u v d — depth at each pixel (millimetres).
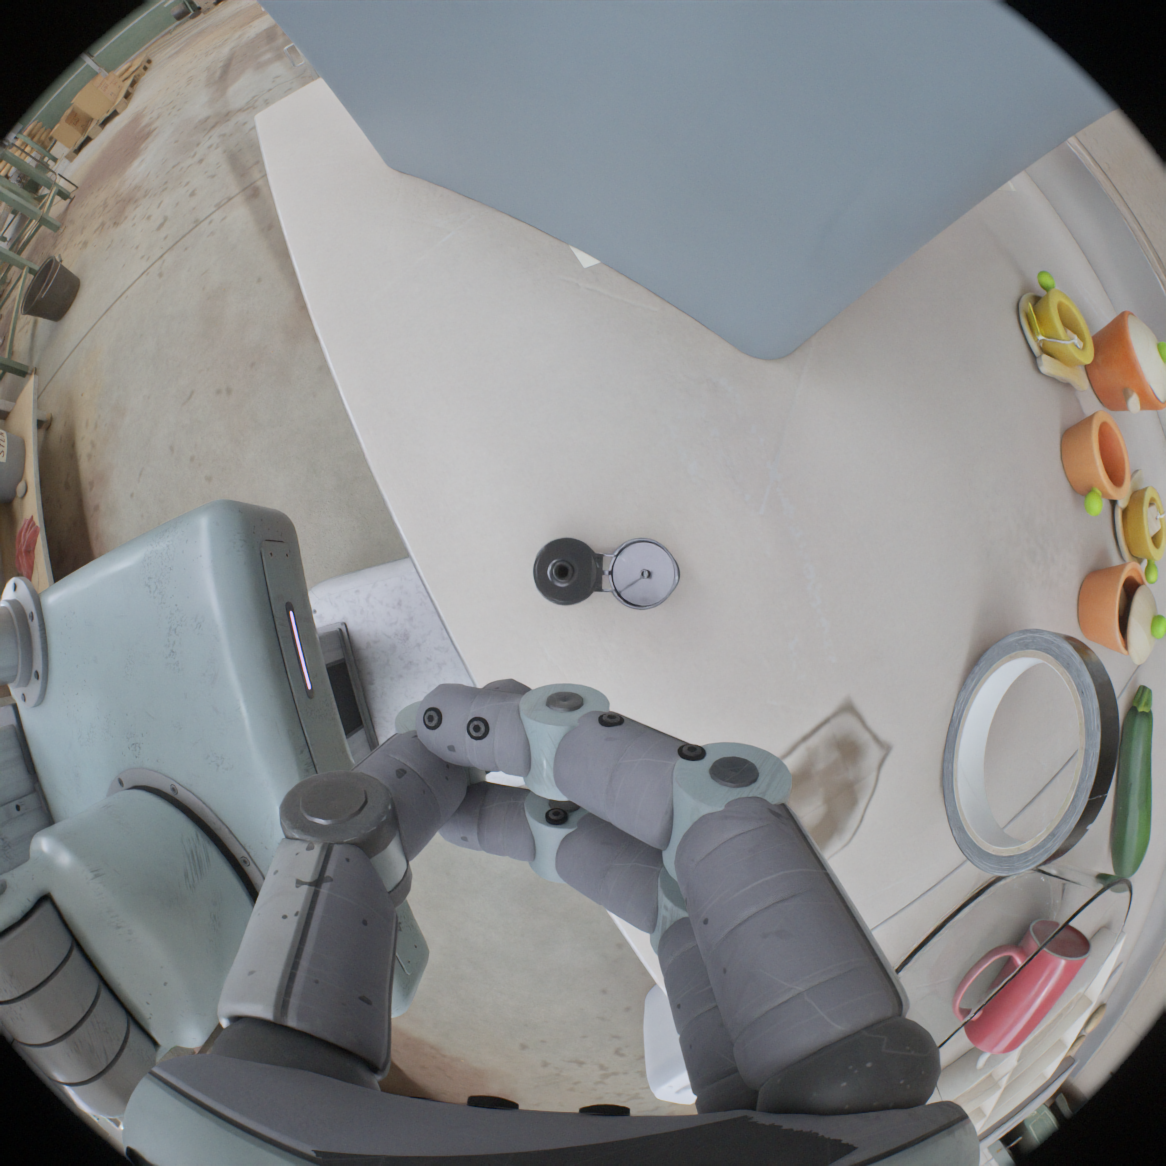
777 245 131
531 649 230
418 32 88
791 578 227
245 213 1115
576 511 228
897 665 228
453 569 229
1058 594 225
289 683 227
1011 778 228
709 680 229
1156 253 111
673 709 229
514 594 229
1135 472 204
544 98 113
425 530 229
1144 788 187
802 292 147
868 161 74
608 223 181
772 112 77
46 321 1133
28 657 194
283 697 219
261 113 223
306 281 227
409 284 226
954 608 226
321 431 1128
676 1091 772
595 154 135
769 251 136
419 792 74
